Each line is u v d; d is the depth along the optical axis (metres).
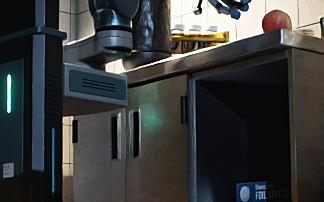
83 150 2.756
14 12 2.200
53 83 2.120
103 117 2.677
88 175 2.722
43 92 2.093
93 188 2.693
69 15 3.805
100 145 2.679
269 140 2.556
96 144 2.697
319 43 2.148
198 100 2.367
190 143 2.344
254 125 2.516
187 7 3.198
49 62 2.116
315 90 2.122
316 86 2.126
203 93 2.383
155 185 2.439
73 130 2.801
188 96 2.358
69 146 3.730
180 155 2.359
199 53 2.288
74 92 2.200
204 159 2.358
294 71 2.071
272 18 2.179
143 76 2.483
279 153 2.582
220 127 2.416
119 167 2.588
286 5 2.784
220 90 2.432
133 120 2.550
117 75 2.336
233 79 2.368
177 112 2.383
